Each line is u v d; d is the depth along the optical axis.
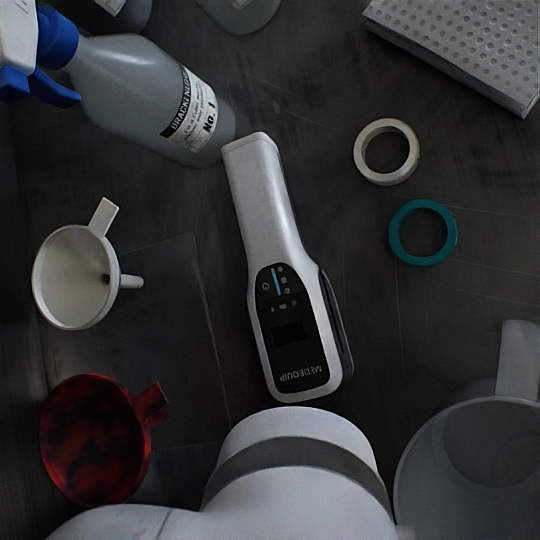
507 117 0.423
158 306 0.524
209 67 0.525
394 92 0.457
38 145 0.600
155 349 0.522
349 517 0.161
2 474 0.492
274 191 0.430
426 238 0.441
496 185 0.423
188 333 0.510
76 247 0.452
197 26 0.533
